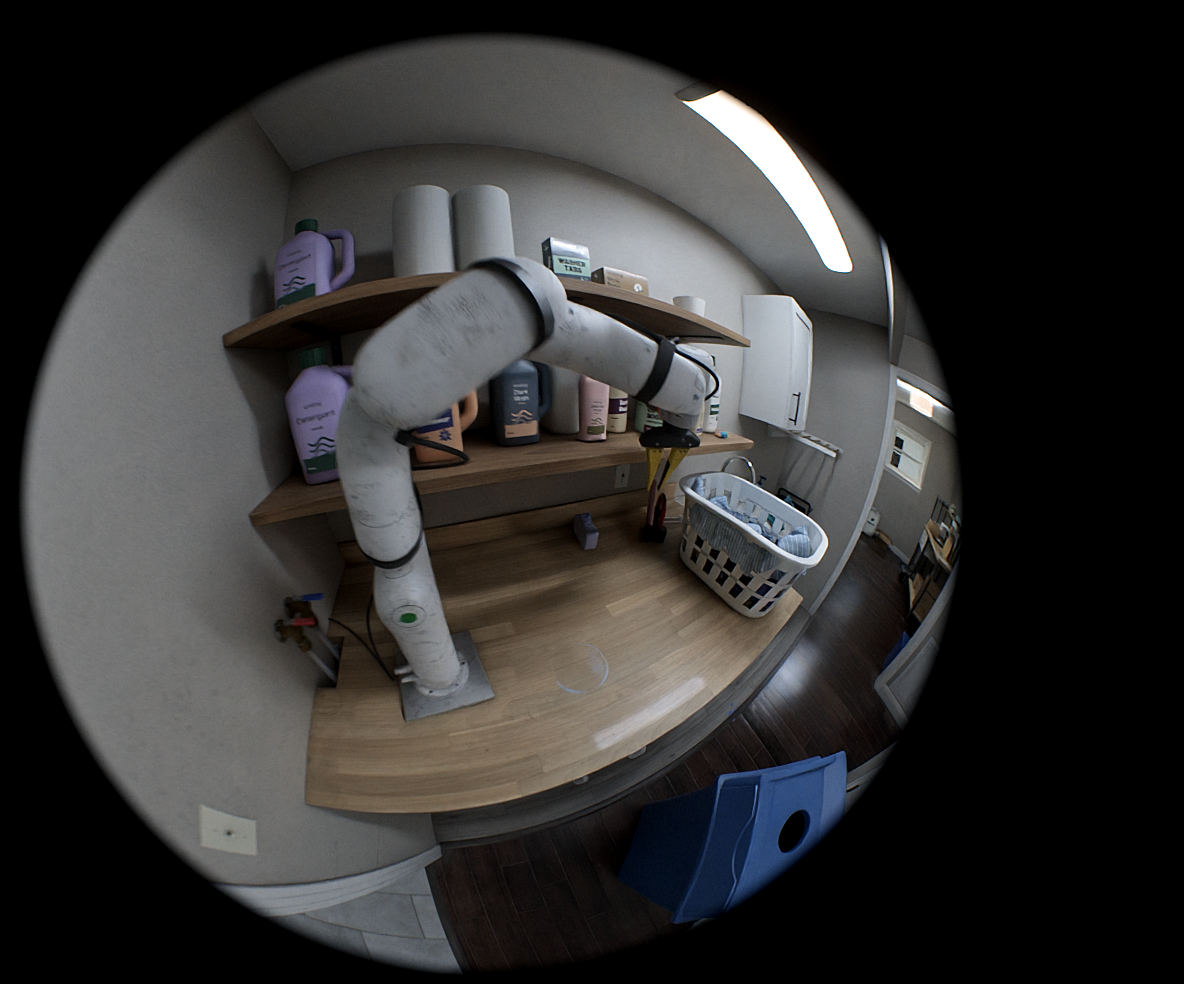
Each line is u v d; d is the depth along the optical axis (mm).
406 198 298
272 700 297
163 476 179
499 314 164
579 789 740
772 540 561
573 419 634
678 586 660
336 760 306
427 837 495
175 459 203
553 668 511
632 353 242
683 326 543
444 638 415
